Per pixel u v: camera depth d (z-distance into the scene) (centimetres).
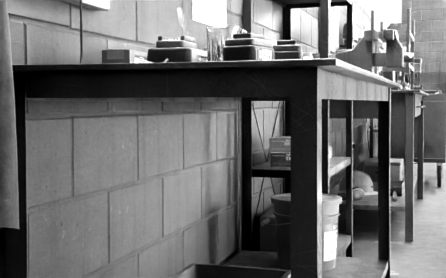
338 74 159.7
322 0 319.6
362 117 468.2
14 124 133.4
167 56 160.6
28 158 161.7
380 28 1013.2
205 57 168.6
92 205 191.1
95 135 192.1
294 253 132.3
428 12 1474.0
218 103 296.8
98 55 193.5
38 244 166.2
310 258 131.4
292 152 131.7
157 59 161.3
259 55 140.6
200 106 275.6
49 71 144.4
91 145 190.0
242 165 323.7
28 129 161.6
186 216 260.5
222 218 303.4
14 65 144.0
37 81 147.8
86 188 187.6
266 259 305.4
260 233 339.9
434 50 1473.1
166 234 241.8
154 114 231.6
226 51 140.9
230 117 313.5
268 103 381.3
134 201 216.4
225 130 306.5
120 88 142.3
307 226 131.3
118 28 205.4
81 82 144.8
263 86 133.5
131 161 214.2
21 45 158.9
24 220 149.3
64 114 177.2
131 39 213.9
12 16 156.4
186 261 261.1
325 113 321.0
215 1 290.0
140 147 220.6
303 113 130.8
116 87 142.6
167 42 161.6
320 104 133.4
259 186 364.2
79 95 145.1
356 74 164.6
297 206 131.8
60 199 175.3
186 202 260.4
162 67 134.5
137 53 190.7
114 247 203.7
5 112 131.3
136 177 217.8
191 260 266.3
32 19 163.5
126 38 210.6
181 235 255.8
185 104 258.4
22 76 148.1
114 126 203.1
